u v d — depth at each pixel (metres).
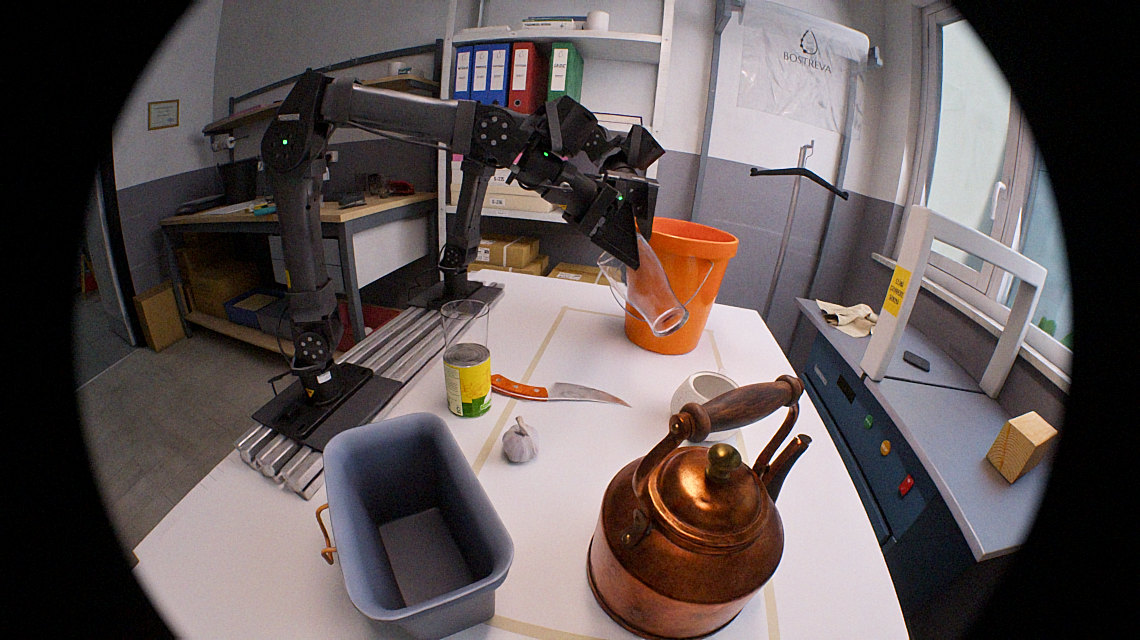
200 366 1.611
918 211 0.519
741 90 1.374
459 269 0.873
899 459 0.530
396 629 0.273
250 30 1.496
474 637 0.283
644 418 0.627
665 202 1.668
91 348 1.406
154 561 0.212
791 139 1.415
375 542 0.303
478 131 0.389
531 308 1.012
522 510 0.438
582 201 0.472
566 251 1.862
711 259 0.713
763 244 1.652
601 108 1.536
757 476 0.327
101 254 1.299
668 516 0.284
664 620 0.269
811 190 1.490
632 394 0.689
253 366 1.722
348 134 1.777
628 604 0.288
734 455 0.286
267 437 0.427
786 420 0.325
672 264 0.722
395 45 1.519
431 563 0.348
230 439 1.213
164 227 1.480
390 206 1.468
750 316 1.109
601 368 0.764
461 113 0.378
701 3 1.225
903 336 0.913
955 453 0.426
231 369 1.655
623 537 0.291
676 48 1.350
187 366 1.579
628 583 0.279
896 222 1.234
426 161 1.782
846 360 0.766
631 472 0.362
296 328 0.424
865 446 0.656
